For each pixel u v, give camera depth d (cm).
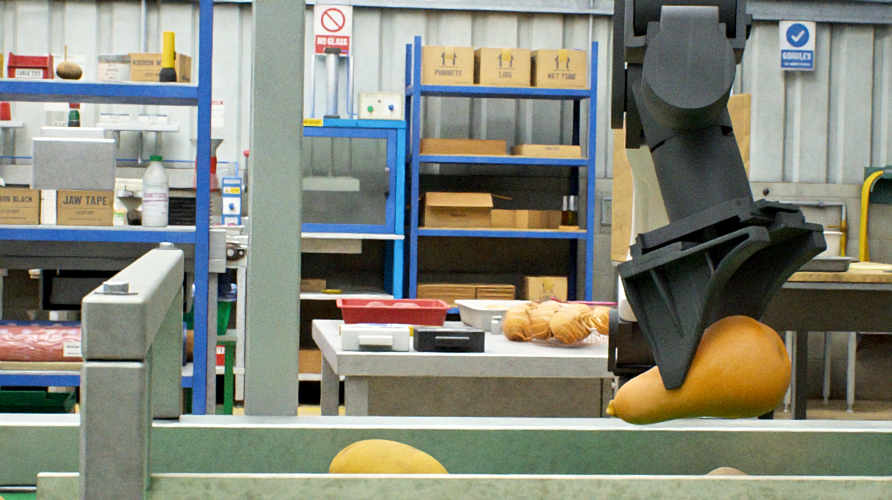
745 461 142.0
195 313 521.4
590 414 378.6
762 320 509.7
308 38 1016.1
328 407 414.9
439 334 335.1
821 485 111.5
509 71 979.2
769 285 125.7
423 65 974.3
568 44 1035.6
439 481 108.8
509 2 1027.7
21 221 526.7
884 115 1056.3
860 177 1054.5
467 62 976.5
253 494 107.6
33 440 135.8
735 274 127.2
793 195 1044.2
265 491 107.7
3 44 999.9
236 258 759.0
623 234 577.4
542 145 978.1
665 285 121.8
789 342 979.1
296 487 107.9
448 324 413.3
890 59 1054.4
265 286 143.4
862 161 1054.4
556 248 1029.6
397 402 374.0
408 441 139.0
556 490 109.6
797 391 598.6
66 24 1000.9
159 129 978.7
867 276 450.4
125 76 529.7
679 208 123.1
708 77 117.1
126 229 519.0
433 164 1029.1
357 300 417.3
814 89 1049.8
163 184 529.3
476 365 332.9
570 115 1037.0
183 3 1007.7
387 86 1024.7
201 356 522.0
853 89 1052.4
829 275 449.3
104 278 582.3
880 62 1056.6
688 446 141.5
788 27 1040.7
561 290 989.2
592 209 979.4
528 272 1028.2
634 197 157.6
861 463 143.1
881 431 143.2
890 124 1055.6
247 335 143.4
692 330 121.2
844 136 1052.7
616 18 149.4
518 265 1027.4
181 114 1009.5
